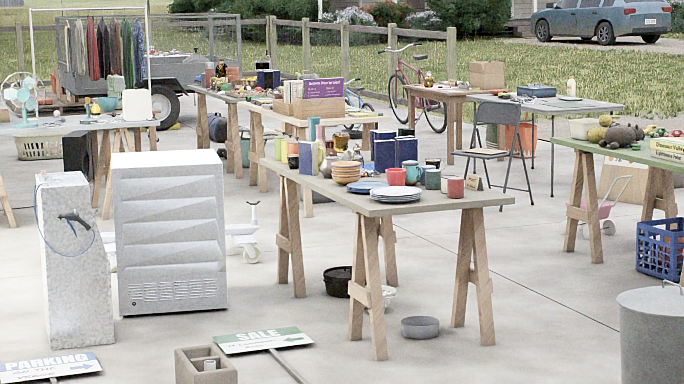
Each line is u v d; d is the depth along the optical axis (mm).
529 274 7168
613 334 5932
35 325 6289
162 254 6351
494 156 9005
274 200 9790
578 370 5397
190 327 6192
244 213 9257
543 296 6665
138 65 13621
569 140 7530
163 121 14658
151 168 6259
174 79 14767
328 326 6160
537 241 8067
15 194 10316
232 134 10959
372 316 5583
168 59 16251
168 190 6297
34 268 7571
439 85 12145
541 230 8418
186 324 6248
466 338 5908
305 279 7149
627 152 6963
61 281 5811
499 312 6360
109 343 5938
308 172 6358
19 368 5494
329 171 6207
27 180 11059
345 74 18578
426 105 14162
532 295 6690
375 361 5576
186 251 6374
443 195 5681
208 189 6339
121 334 6093
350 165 5950
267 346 5747
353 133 13491
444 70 23364
